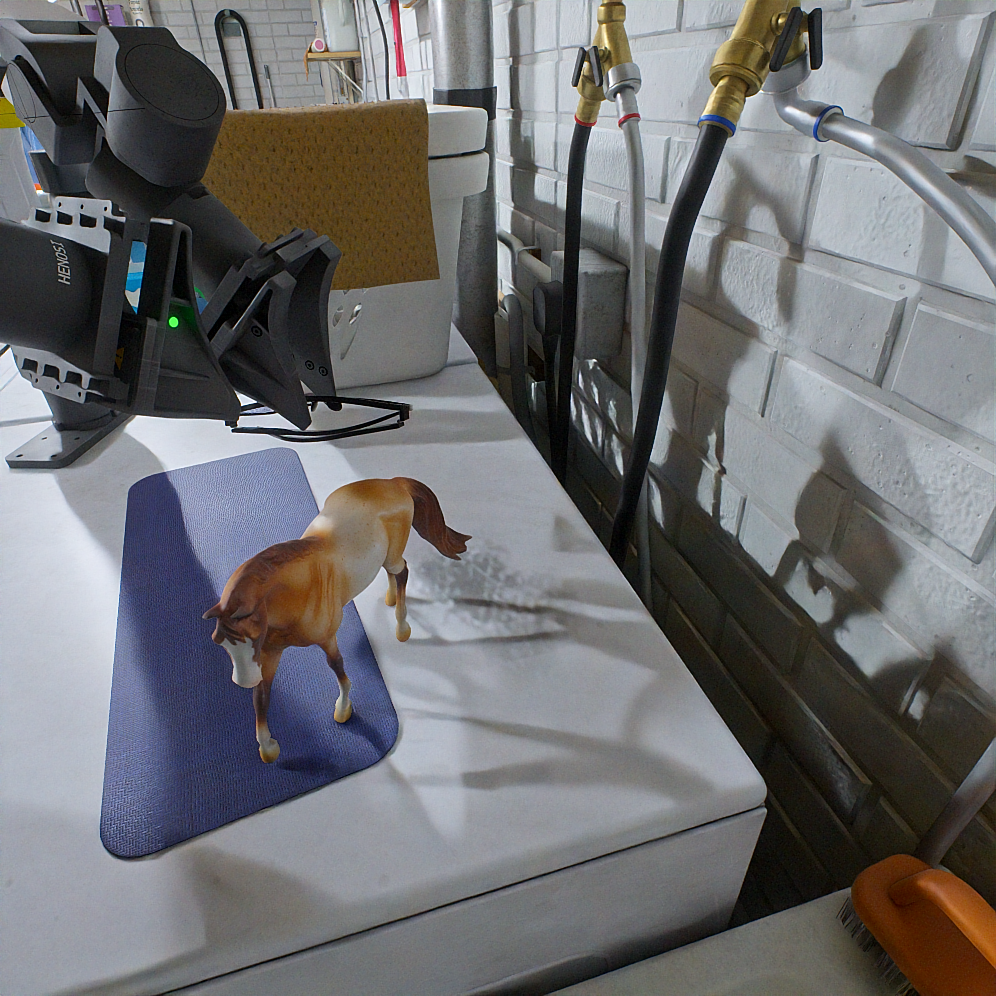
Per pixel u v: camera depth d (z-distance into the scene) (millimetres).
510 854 328
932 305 407
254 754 380
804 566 569
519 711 401
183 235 324
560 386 807
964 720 435
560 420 835
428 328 810
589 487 1086
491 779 363
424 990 366
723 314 628
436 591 499
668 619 863
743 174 556
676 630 845
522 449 686
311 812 350
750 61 359
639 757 371
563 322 756
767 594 633
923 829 488
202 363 371
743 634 691
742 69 360
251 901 313
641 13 667
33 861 333
